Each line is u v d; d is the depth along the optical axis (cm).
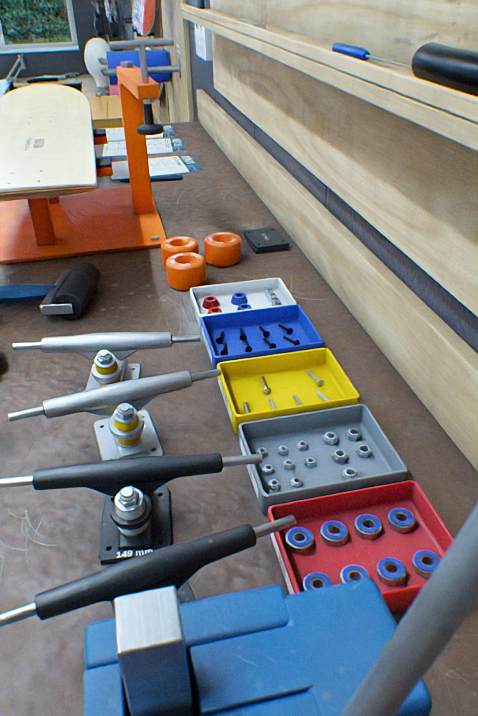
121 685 20.0
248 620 21.8
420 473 56.2
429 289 64.7
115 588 39.9
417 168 58.4
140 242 103.3
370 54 64.1
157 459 49.4
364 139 69.3
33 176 89.3
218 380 68.1
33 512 53.4
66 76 541.5
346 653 20.7
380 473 55.8
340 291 85.0
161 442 60.8
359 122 70.0
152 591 18.7
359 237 81.4
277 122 102.4
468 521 12.4
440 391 60.8
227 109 153.3
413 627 13.2
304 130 89.4
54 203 121.8
